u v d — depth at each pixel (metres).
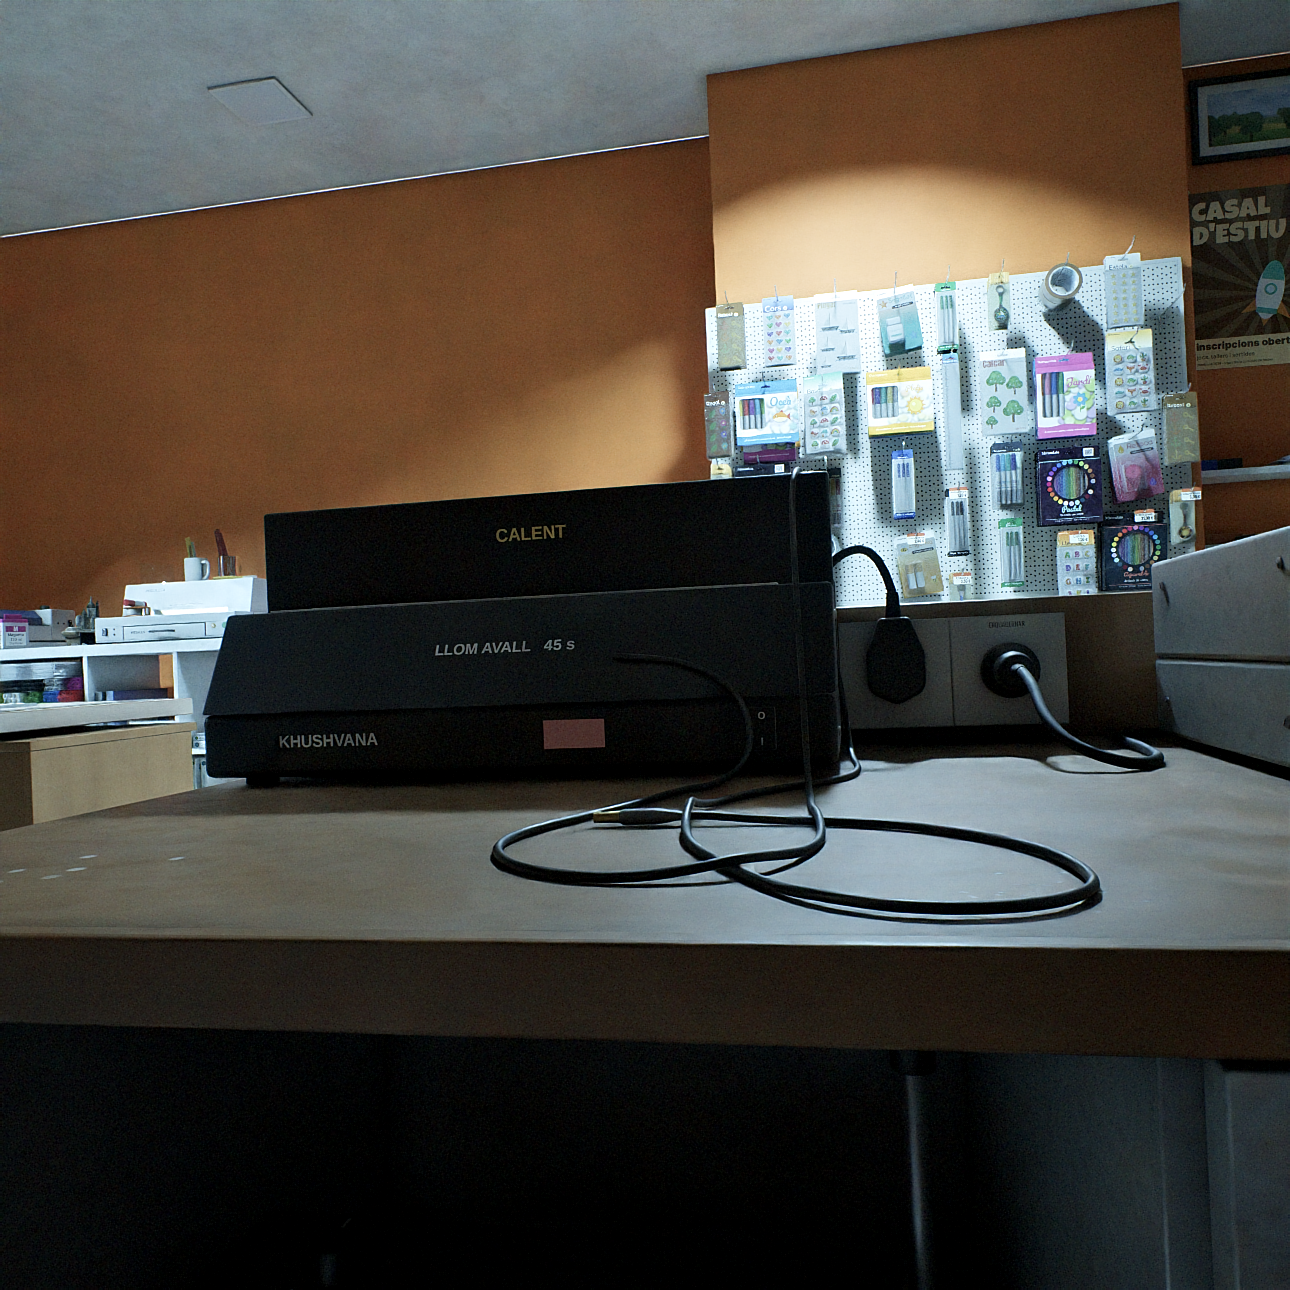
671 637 0.664
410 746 0.679
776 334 3.164
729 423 3.178
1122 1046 0.257
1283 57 3.424
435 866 0.398
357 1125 0.873
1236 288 3.452
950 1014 0.265
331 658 0.709
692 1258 0.596
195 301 4.215
